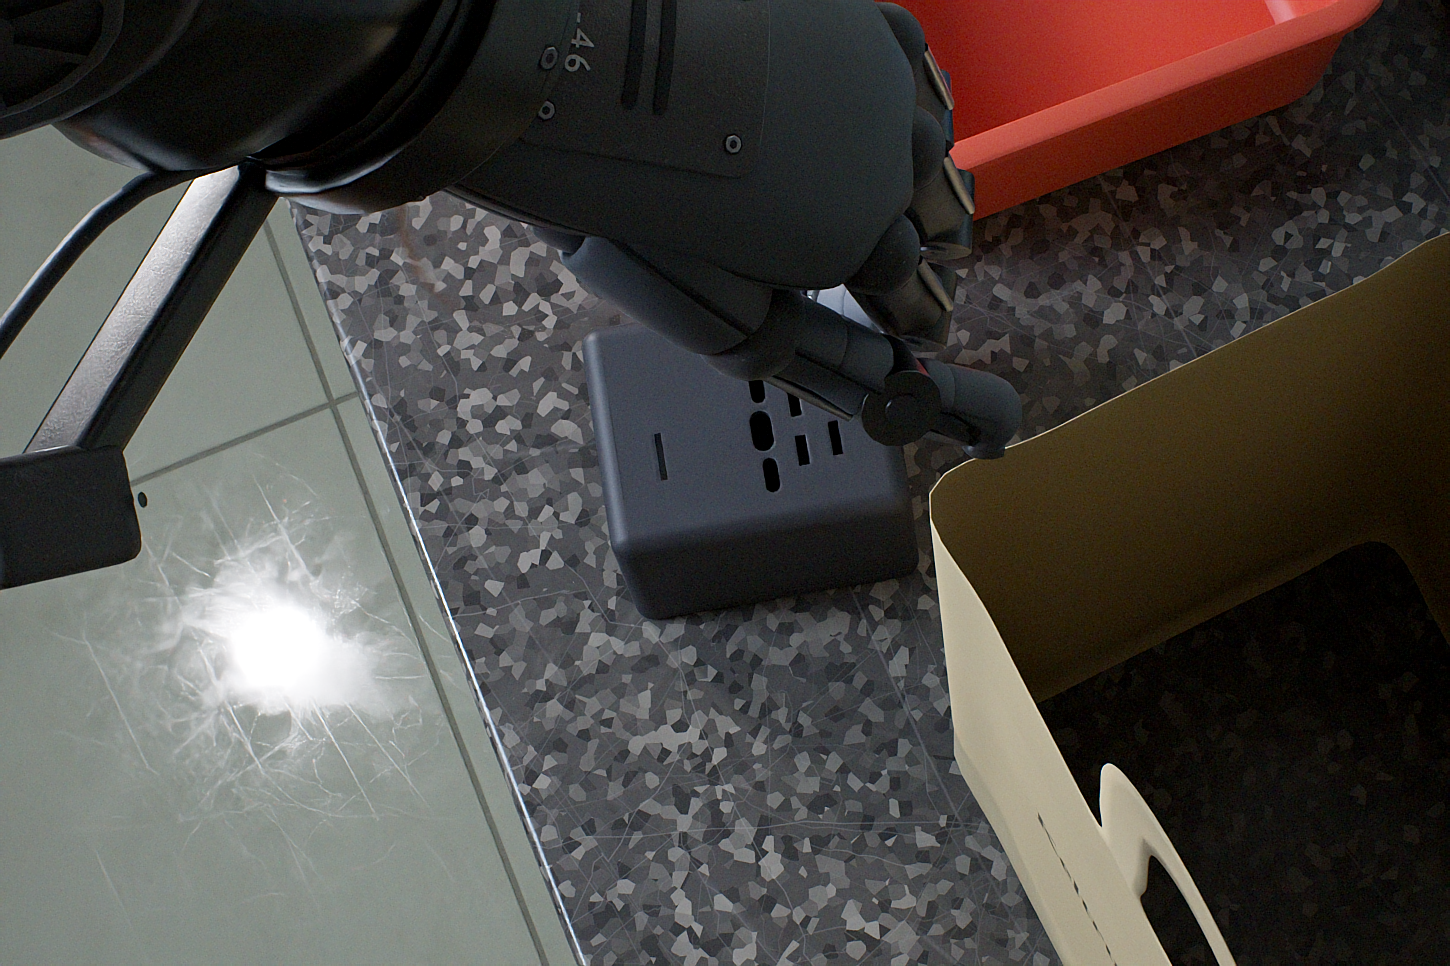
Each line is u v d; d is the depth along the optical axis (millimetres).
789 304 542
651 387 747
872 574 774
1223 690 765
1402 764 755
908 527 749
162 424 1745
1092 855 604
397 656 1691
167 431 1743
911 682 772
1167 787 759
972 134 812
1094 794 760
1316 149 806
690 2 511
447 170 479
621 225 514
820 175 522
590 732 776
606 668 780
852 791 765
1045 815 648
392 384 809
